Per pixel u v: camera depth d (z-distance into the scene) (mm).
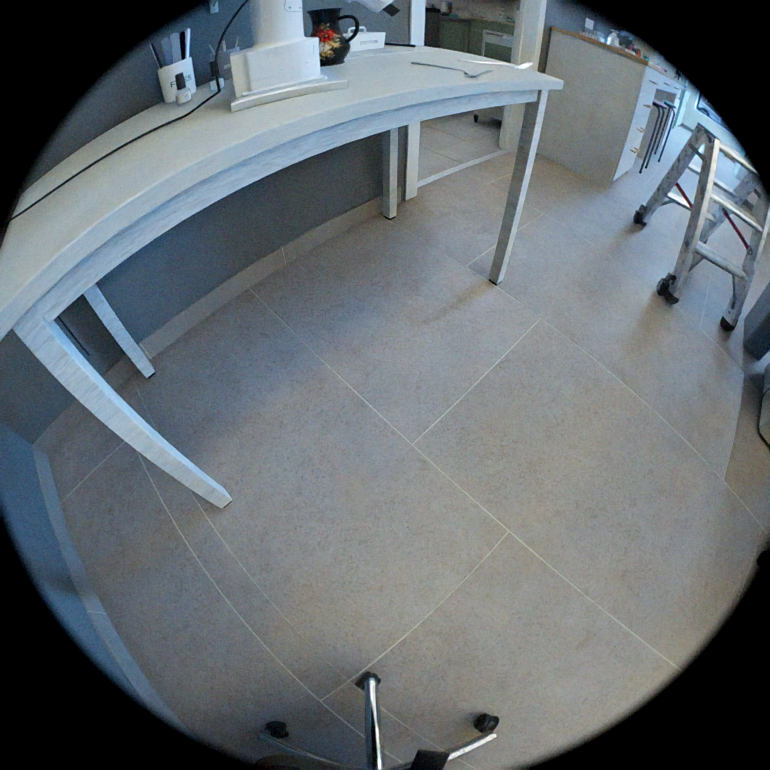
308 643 672
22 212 331
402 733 538
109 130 519
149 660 577
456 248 1374
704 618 599
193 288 1080
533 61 1379
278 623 694
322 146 442
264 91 404
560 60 1375
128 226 314
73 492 811
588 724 494
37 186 407
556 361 1096
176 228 895
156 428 955
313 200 1219
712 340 1176
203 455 919
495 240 1413
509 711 559
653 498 842
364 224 1454
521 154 847
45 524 634
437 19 1765
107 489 835
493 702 579
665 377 1067
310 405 1010
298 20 342
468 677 624
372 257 1337
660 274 1379
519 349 1118
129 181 298
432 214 1501
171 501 840
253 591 734
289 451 936
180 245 942
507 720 543
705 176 893
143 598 679
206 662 610
